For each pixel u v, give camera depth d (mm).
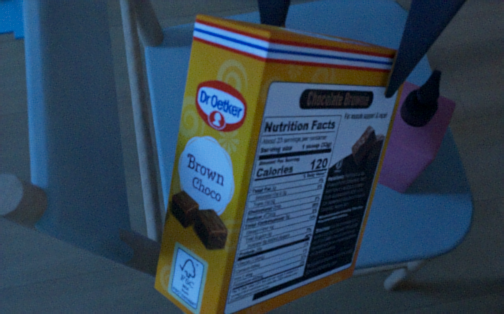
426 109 546
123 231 390
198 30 309
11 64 1233
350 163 371
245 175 295
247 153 291
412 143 571
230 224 304
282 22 369
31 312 1051
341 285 1090
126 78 1232
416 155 574
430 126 575
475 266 1113
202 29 306
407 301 1084
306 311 1070
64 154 313
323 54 309
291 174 326
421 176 695
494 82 1263
